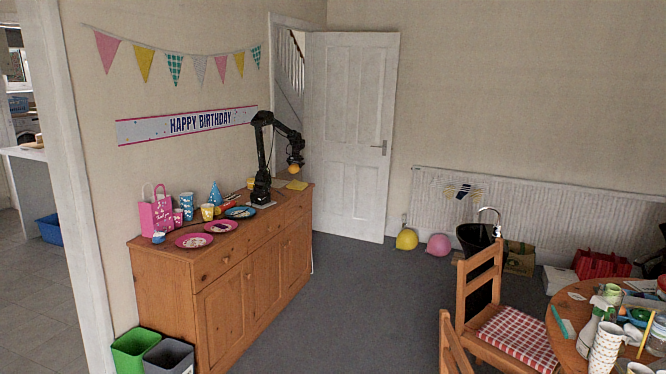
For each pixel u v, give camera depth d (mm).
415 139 3745
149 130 1985
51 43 1486
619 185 3213
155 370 1813
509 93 3331
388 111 3511
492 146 3501
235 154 2709
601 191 3195
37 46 1492
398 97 3695
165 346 1985
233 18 2473
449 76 3474
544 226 3439
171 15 2013
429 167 3726
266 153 3090
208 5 2250
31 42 1498
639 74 2963
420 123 3685
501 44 3253
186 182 2300
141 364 1883
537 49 3166
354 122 3662
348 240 3980
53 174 1673
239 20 2531
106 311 1895
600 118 3134
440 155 3697
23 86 6050
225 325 2150
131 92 1861
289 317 2751
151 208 1923
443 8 3342
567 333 1465
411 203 3847
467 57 3377
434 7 3366
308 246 3079
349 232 4013
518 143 3413
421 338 2588
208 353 2041
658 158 3063
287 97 6229
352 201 3902
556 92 3199
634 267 3259
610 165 3198
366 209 3871
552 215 3395
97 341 1907
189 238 1992
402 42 3545
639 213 3144
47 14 1457
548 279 3137
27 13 1463
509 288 3216
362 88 3551
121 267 1959
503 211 3536
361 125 3649
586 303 1703
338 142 3784
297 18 3226
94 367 1985
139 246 1901
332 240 3967
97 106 1712
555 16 3060
